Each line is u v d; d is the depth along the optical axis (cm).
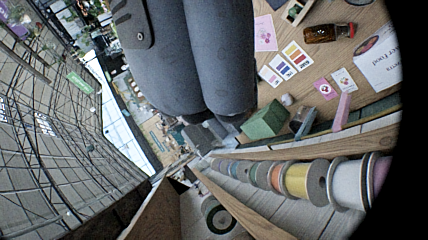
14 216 120.4
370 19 13.2
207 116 6.3
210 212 29.0
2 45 75.9
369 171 6.4
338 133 25.0
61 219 200.1
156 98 6.1
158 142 1253.8
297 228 14.6
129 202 122.4
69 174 404.2
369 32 14.6
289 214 19.2
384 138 6.3
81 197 340.1
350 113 26.5
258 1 39.4
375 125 14.0
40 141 415.3
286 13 30.4
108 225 71.7
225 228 26.2
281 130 61.9
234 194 45.9
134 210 118.1
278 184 23.1
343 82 25.9
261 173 32.2
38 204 194.4
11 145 259.8
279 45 42.3
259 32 46.8
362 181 6.8
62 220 199.4
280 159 27.8
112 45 947.7
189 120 6.1
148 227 27.3
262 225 13.7
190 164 222.3
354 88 23.2
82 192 370.9
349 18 17.9
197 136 220.4
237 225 28.0
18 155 259.6
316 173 15.9
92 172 551.2
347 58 22.7
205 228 35.7
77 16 837.8
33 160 302.8
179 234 38.3
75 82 375.8
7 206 123.5
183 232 40.4
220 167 64.7
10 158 223.8
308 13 27.3
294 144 43.0
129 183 660.7
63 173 376.6
